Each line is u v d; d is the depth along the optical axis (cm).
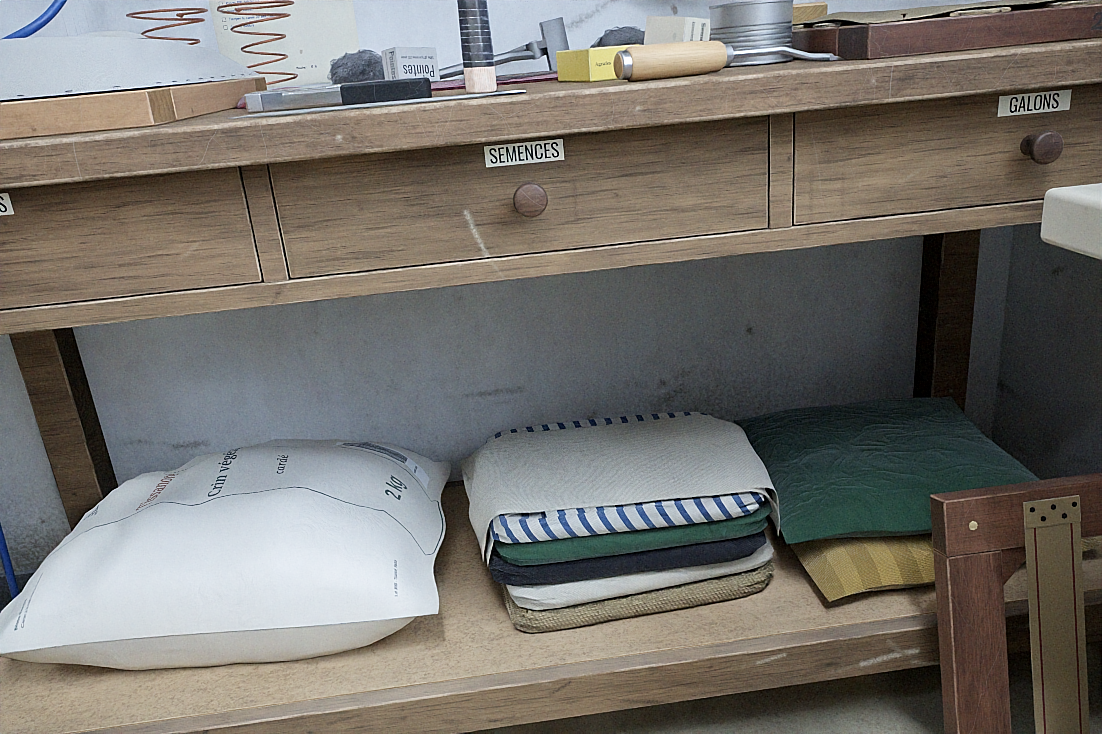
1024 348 155.6
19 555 156.1
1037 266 149.3
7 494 152.0
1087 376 140.0
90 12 127.9
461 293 148.3
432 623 112.5
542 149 77.1
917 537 111.6
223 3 129.3
